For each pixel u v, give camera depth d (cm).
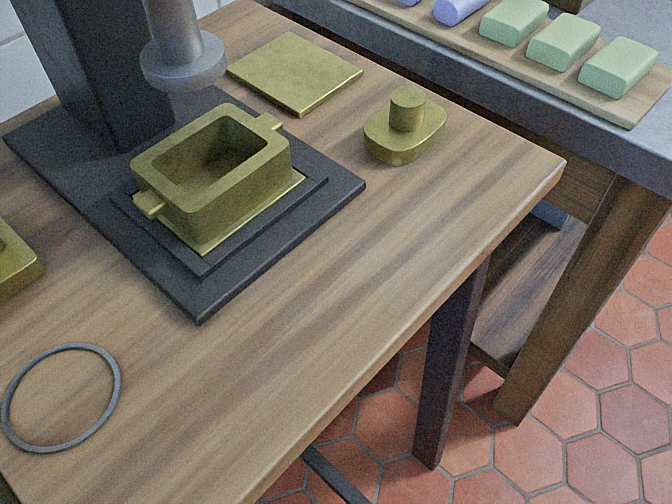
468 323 74.9
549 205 133.4
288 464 38.5
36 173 53.7
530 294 125.9
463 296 69.5
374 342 41.7
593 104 63.7
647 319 143.8
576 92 65.0
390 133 52.8
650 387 132.6
